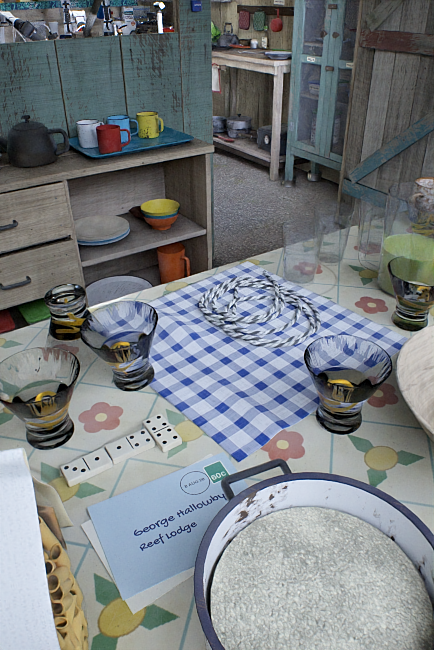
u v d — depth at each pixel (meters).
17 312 2.170
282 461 0.504
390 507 0.448
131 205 2.302
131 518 0.533
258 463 0.601
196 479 0.576
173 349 0.786
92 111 2.024
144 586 0.471
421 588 0.416
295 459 0.605
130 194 2.274
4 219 1.646
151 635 0.438
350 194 2.952
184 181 2.183
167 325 0.820
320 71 3.177
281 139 3.827
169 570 0.485
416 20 2.279
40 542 0.292
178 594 0.469
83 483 0.576
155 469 0.593
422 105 2.398
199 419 0.658
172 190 2.304
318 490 0.480
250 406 0.667
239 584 0.417
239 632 0.386
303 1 3.087
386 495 0.453
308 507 0.486
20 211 1.663
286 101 4.155
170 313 0.864
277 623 0.388
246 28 4.195
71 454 0.612
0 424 0.653
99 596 0.467
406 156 2.568
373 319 0.856
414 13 2.275
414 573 0.428
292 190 3.704
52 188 1.686
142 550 0.502
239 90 4.627
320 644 0.375
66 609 0.350
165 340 0.802
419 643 0.379
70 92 1.943
